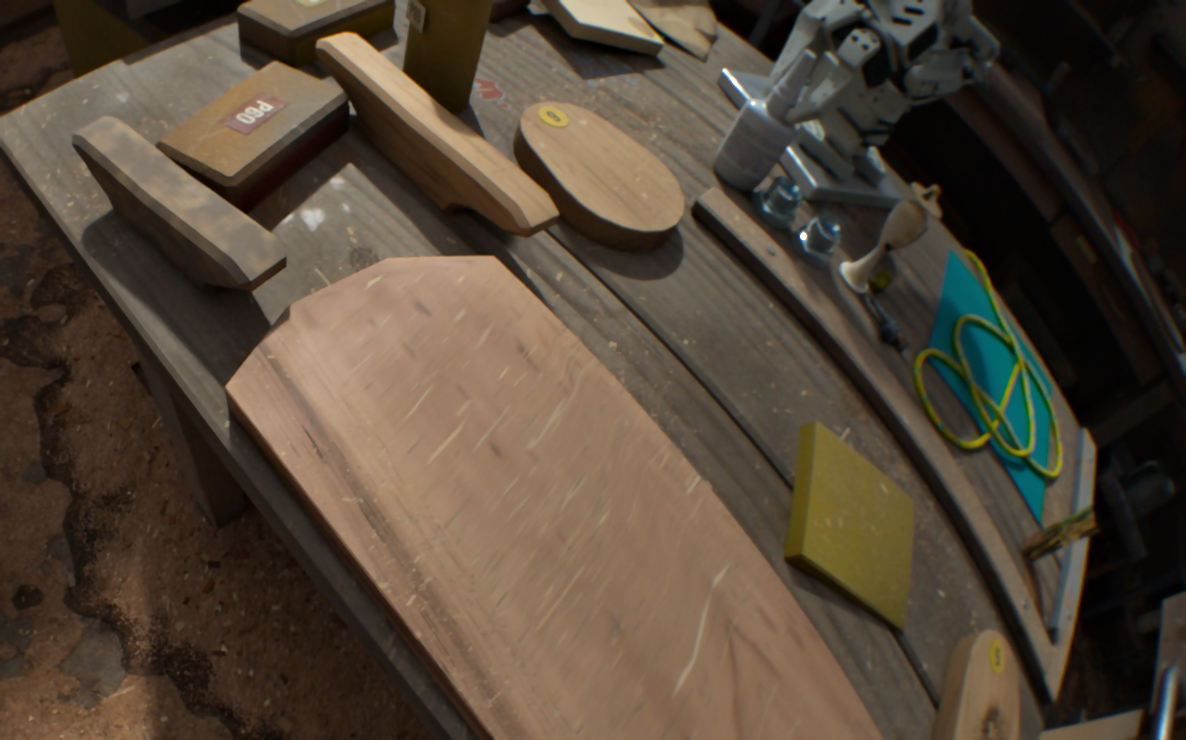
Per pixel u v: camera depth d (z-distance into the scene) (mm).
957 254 365
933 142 1288
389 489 260
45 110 396
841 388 304
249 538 1151
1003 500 271
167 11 504
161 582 1123
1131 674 799
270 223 345
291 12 390
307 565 293
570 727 221
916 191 253
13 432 1253
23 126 390
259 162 327
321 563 272
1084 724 244
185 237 291
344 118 363
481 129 380
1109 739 198
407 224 345
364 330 290
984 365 312
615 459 264
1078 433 288
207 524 1157
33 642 1089
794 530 266
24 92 1717
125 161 307
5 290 1398
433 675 246
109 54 623
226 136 333
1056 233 707
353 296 298
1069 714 343
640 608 238
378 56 343
